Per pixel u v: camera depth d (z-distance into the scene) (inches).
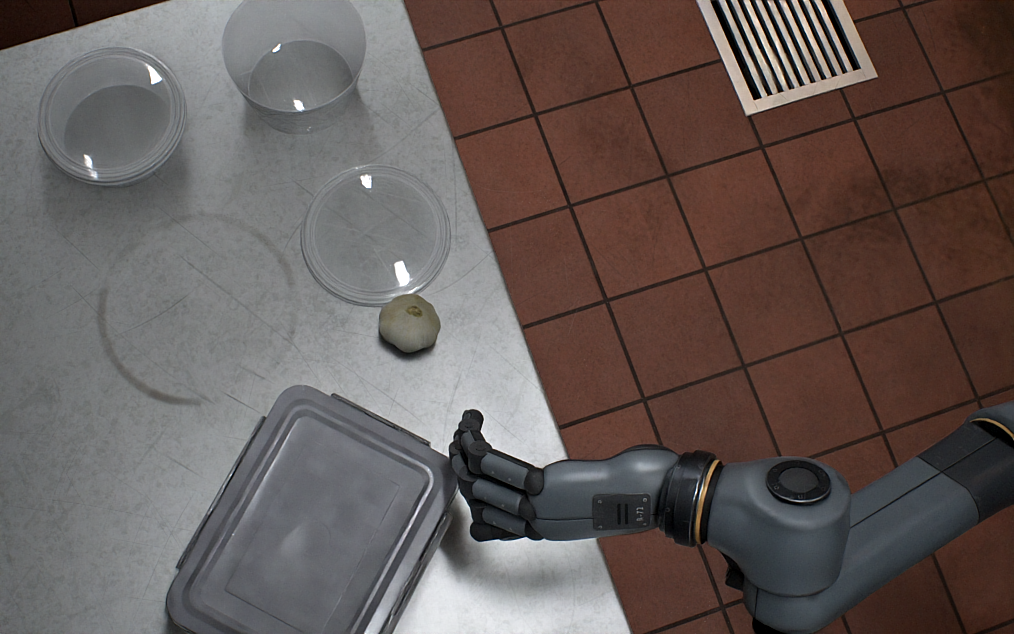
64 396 50.43
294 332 51.46
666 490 42.63
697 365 89.02
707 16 96.01
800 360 89.39
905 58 95.89
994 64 96.08
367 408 50.77
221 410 50.52
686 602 84.76
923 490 45.84
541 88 94.06
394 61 54.73
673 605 84.68
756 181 92.79
